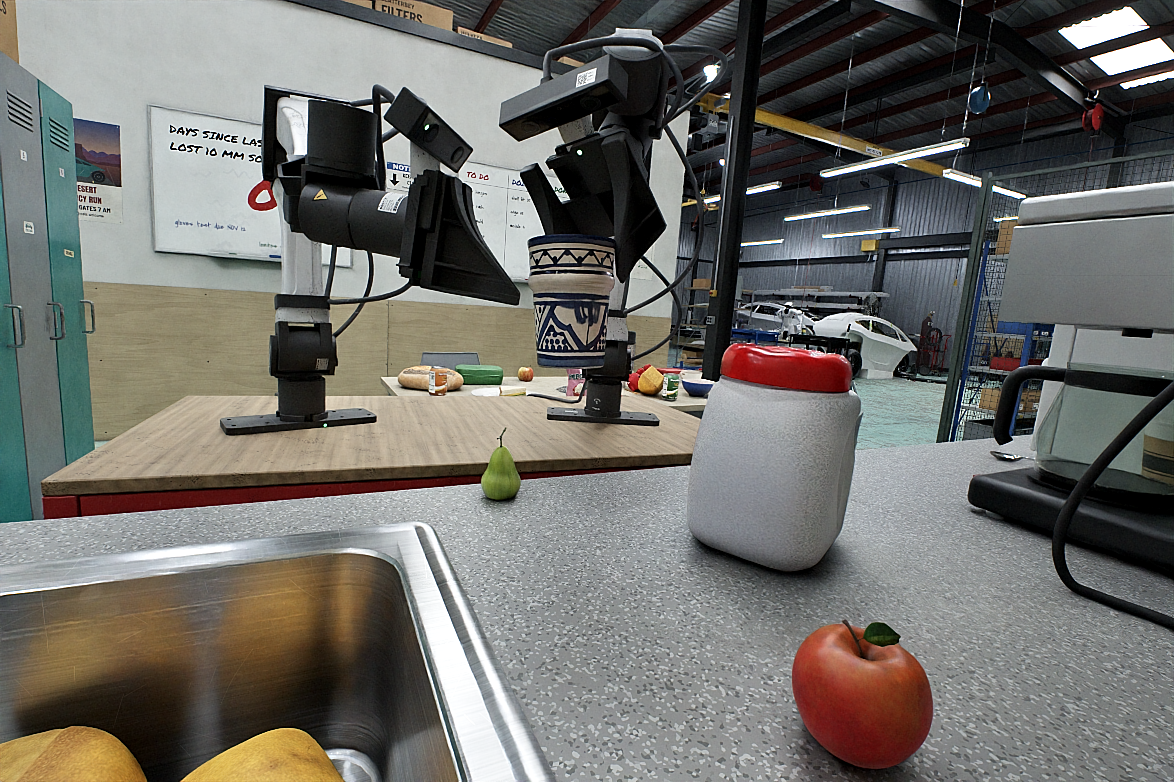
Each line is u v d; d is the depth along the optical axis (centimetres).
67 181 208.0
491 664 29.8
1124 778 25.0
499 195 438.4
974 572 46.2
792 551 41.6
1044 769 25.3
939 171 1160.4
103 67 320.3
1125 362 80.0
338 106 43.9
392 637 40.4
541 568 41.9
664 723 26.9
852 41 961.0
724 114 1250.0
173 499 54.0
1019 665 33.4
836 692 23.7
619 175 46.5
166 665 37.7
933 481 73.4
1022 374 62.1
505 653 31.4
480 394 200.0
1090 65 948.2
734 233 688.0
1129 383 52.9
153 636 37.2
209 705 39.2
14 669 33.9
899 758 23.0
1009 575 46.0
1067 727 28.2
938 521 58.1
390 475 61.5
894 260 1552.0
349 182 49.2
